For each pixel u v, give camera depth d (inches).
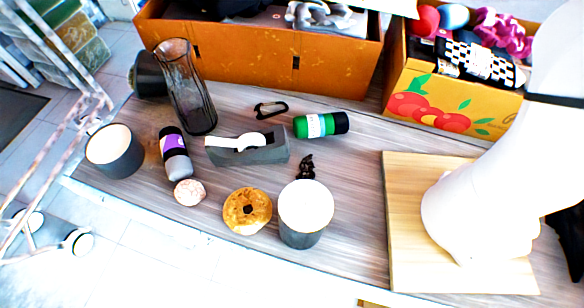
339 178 20.84
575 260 16.39
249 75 24.75
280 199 14.47
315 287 39.44
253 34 20.76
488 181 12.72
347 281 16.79
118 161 18.65
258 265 18.42
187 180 19.67
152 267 40.28
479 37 23.38
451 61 20.07
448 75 20.26
